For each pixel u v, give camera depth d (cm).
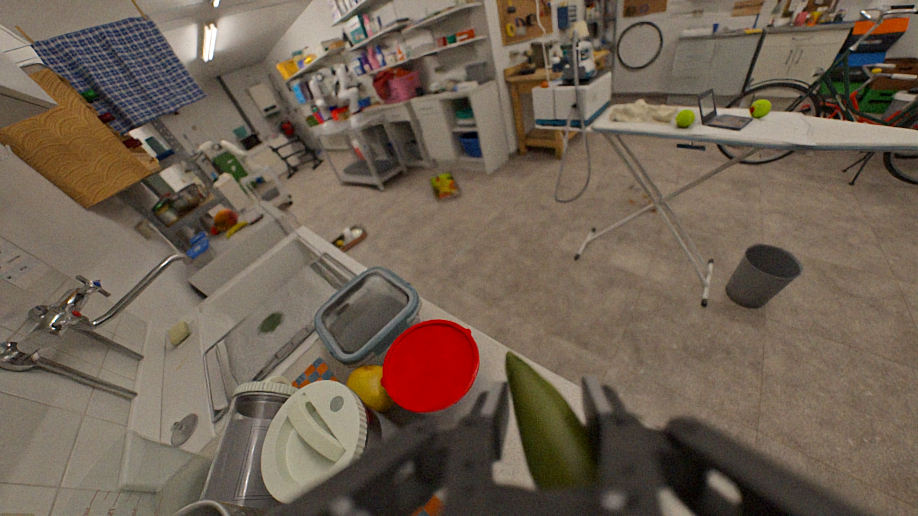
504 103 256.2
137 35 77.4
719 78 278.5
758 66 244.9
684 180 197.6
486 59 228.5
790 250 125.6
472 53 232.3
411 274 195.2
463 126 264.1
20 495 20.9
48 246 49.3
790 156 186.6
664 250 152.1
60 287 45.4
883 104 196.1
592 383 10.8
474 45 223.7
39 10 111.5
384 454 7.4
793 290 109.7
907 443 61.1
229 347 53.6
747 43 240.2
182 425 41.1
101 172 74.1
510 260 180.7
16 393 26.9
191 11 197.7
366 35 273.4
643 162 232.3
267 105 547.9
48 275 44.4
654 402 97.2
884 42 176.9
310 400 23.9
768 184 168.9
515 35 229.3
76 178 69.6
